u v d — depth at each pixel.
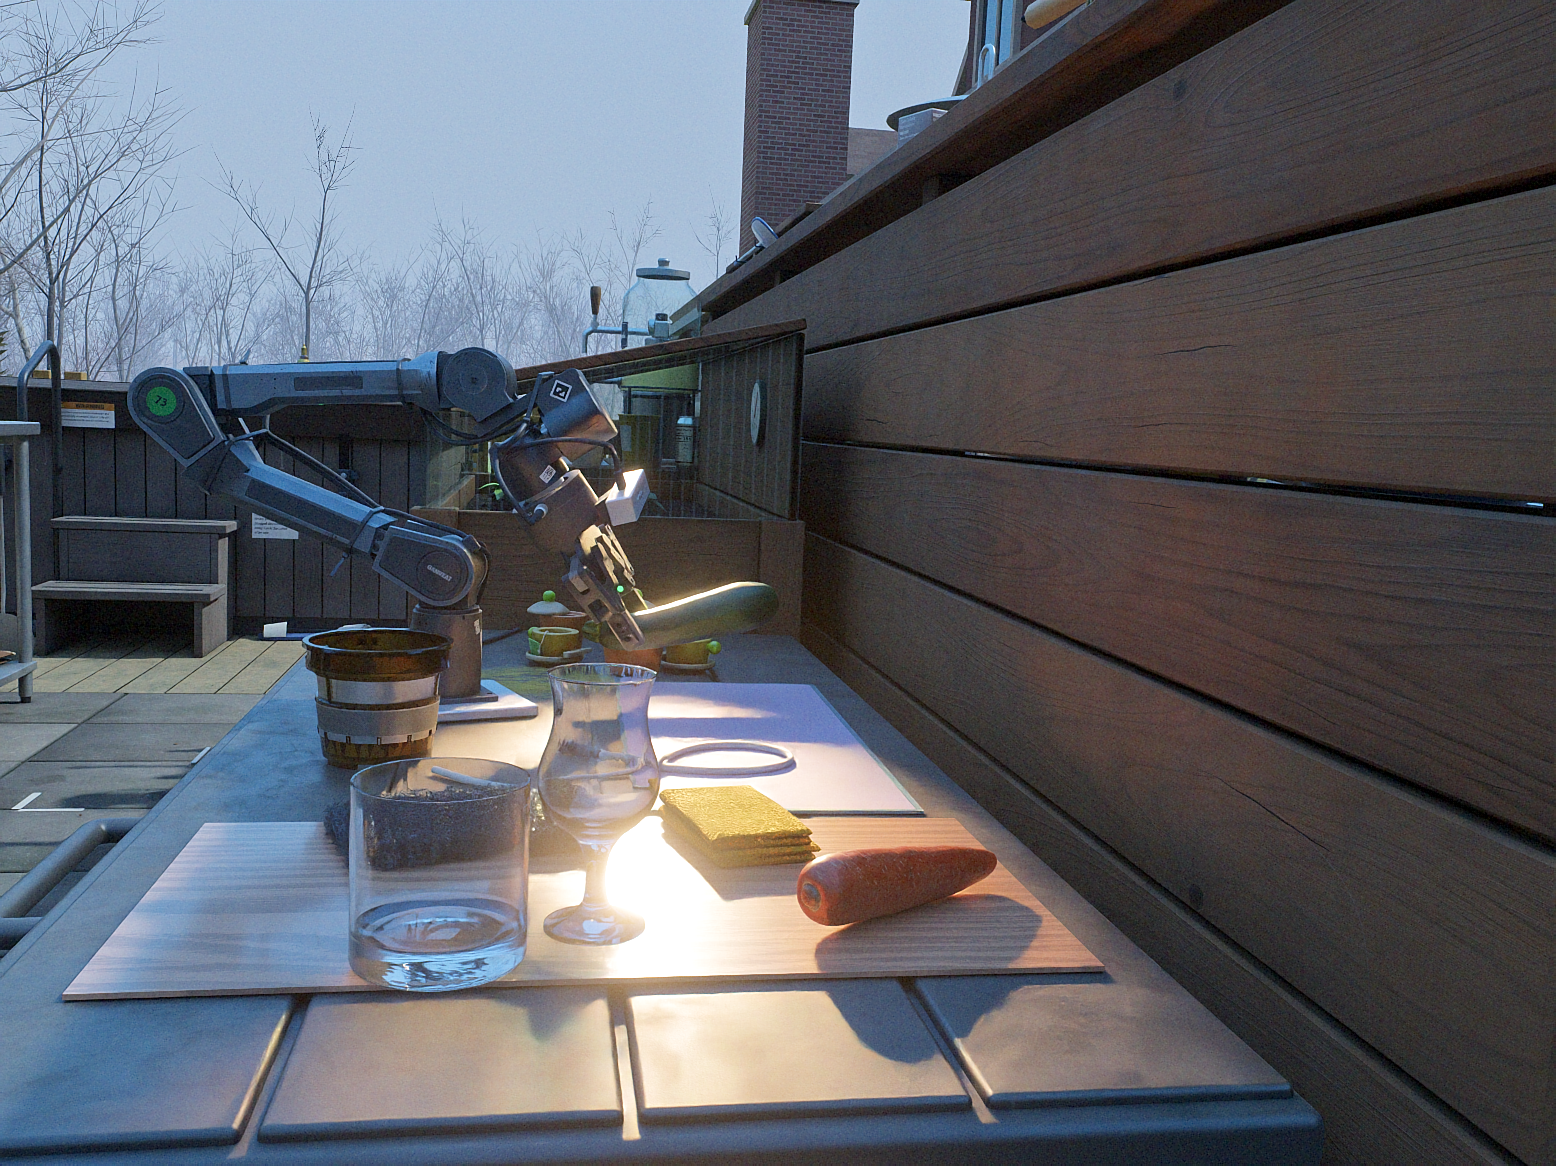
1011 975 0.733
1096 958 0.751
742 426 2.391
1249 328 0.861
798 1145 0.570
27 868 2.680
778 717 1.334
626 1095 0.597
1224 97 0.902
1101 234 1.095
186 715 4.023
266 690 4.419
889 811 1.026
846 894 0.755
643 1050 0.627
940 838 0.958
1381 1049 0.711
